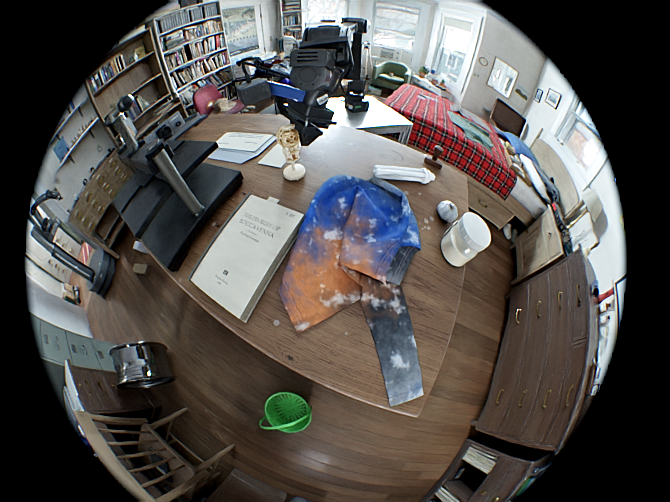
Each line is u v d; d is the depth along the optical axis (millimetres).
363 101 726
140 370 554
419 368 265
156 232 329
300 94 250
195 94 1124
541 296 644
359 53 432
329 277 329
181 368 908
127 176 1015
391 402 244
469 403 801
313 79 193
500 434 407
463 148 1010
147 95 815
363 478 635
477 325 1024
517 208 1025
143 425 364
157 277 1160
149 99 880
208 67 1127
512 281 1107
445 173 454
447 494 332
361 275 318
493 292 1113
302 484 614
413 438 750
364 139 500
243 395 881
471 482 343
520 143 1022
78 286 1045
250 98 204
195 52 799
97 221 826
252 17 933
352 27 217
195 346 980
